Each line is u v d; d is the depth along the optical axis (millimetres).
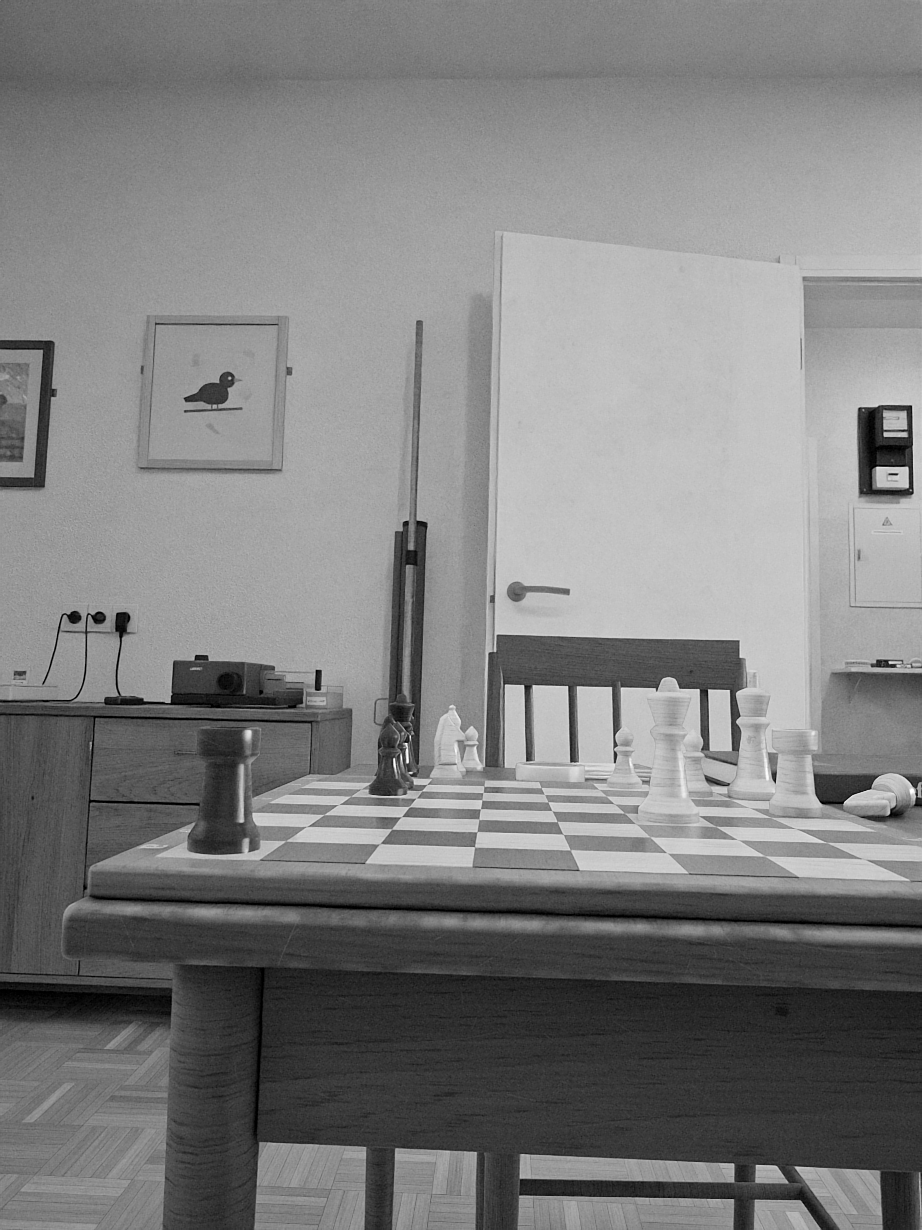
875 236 2472
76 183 2585
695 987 362
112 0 2304
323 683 2415
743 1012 361
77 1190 1332
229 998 358
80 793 1972
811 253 2475
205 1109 352
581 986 364
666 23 2337
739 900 332
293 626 2434
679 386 2299
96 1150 1448
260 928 329
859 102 2512
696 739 639
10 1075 1718
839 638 4066
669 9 2289
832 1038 358
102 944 330
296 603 2440
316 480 2471
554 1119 360
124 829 1960
